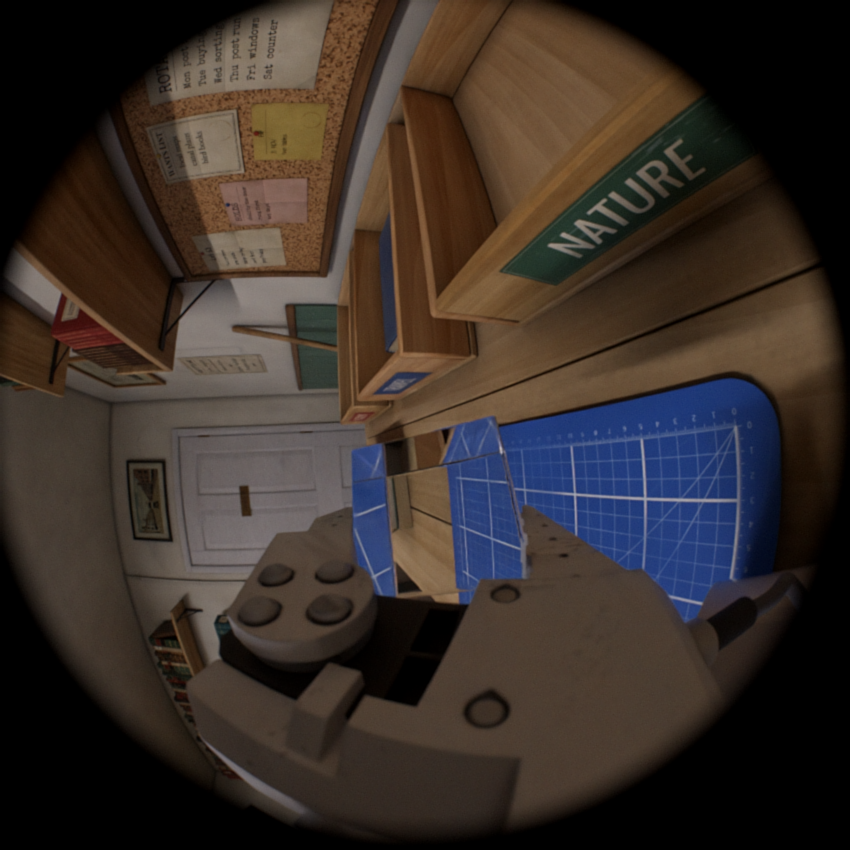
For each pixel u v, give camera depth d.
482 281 0.148
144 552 1.549
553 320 0.184
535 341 0.203
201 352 1.111
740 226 0.061
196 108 0.204
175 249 0.475
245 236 0.516
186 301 0.714
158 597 1.513
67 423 1.078
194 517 1.754
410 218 0.273
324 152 0.358
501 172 0.199
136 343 0.455
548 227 0.103
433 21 0.136
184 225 0.426
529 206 0.094
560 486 0.179
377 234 0.526
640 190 0.073
